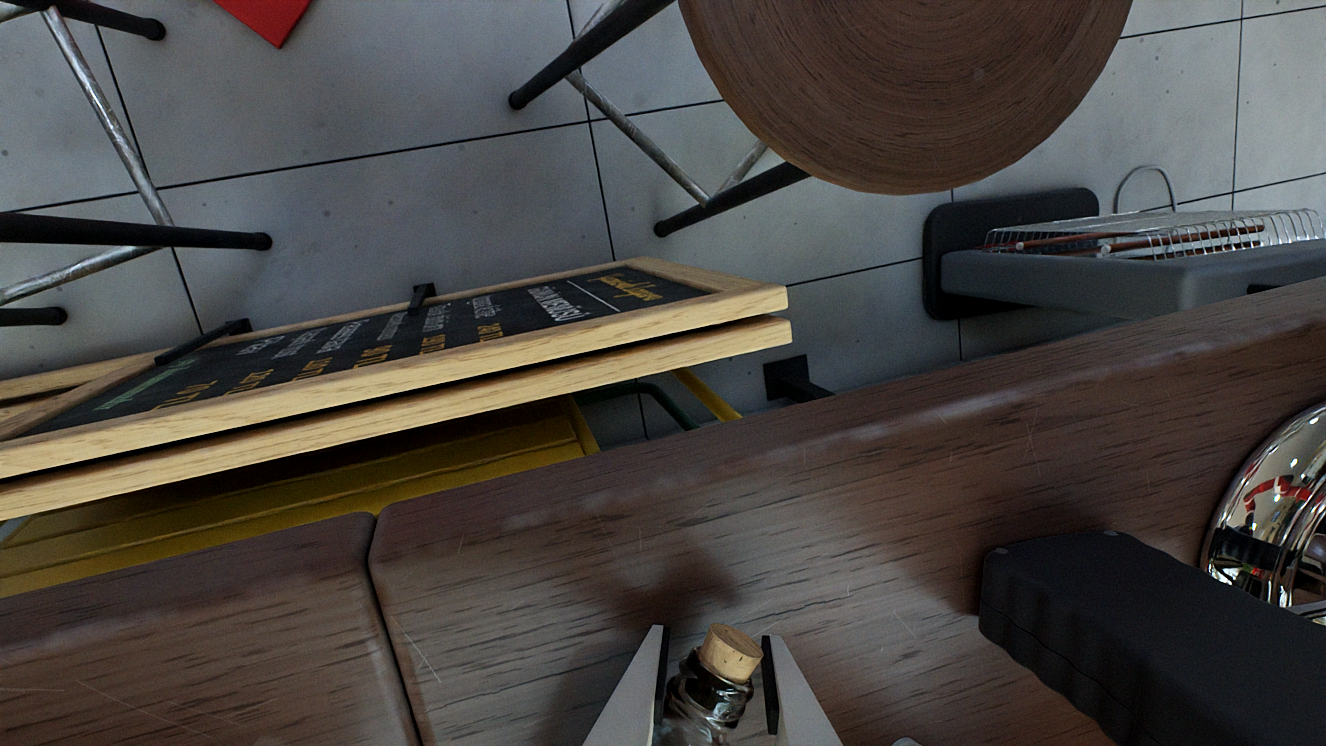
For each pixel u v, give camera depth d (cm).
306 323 105.8
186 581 18.7
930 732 24.1
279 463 78.4
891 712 23.6
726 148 118.3
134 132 99.0
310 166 105.0
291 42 100.8
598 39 70.4
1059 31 49.7
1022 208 130.1
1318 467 23.4
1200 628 18.1
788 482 20.7
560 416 79.3
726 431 22.6
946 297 130.5
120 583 19.2
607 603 20.2
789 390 126.2
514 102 106.9
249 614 18.0
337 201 106.7
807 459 20.7
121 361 101.0
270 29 98.8
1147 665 16.9
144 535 66.7
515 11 106.5
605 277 104.0
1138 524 24.2
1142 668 17.0
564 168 113.1
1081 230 102.9
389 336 83.7
